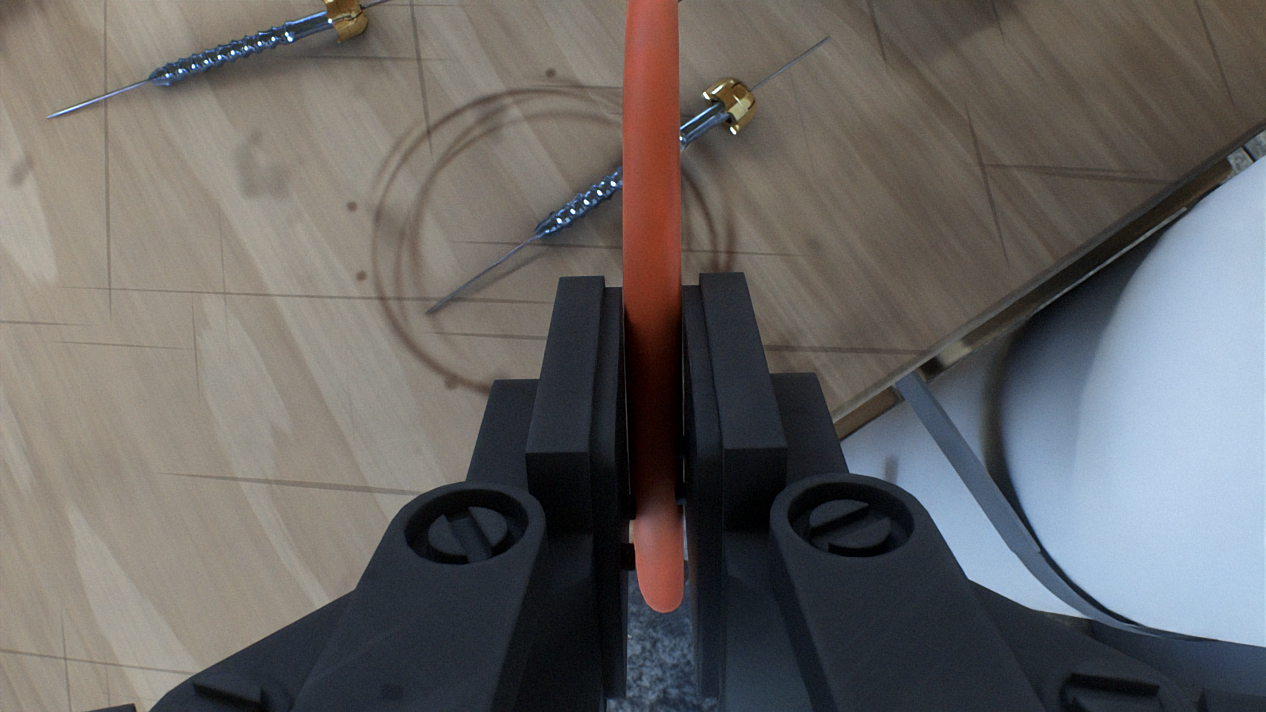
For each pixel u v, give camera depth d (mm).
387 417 210
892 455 437
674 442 110
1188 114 212
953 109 216
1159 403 185
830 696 57
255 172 224
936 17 220
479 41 226
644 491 114
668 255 104
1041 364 257
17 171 229
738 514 79
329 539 206
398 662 60
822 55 220
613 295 107
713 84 211
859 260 210
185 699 64
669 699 1011
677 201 106
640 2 115
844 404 204
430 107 224
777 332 208
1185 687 801
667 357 106
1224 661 705
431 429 209
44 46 235
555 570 76
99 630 205
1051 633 67
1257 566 169
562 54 224
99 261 222
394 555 70
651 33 110
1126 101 213
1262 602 177
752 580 74
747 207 214
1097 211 209
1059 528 252
